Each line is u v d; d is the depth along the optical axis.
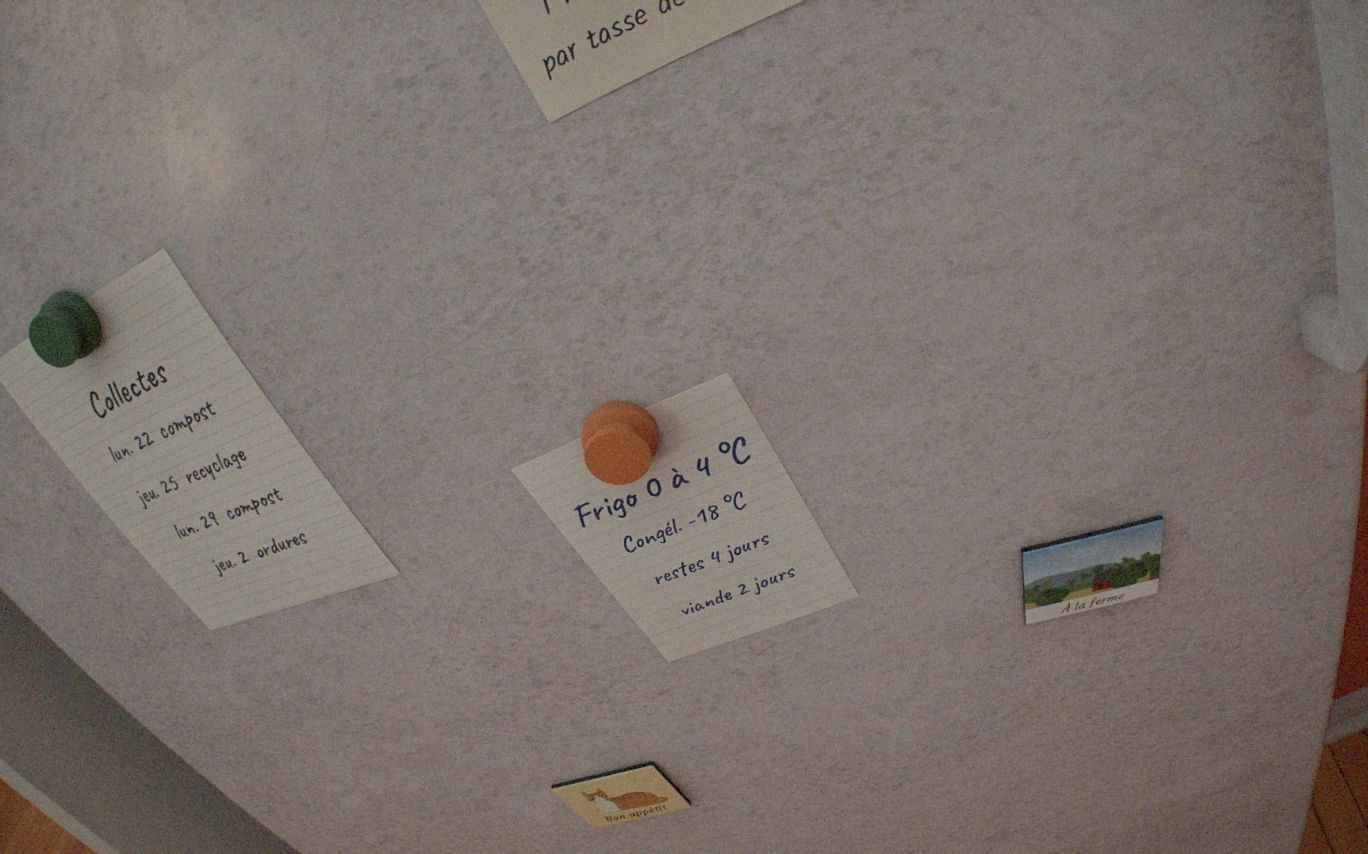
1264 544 0.397
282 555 0.419
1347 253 0.263
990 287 0.324
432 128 0.295
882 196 0.306
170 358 0.353
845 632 0.437
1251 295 0.319
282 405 0.367
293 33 0.274
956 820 0.545
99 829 0.595
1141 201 0.300
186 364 0.355
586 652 0.451
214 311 0.340
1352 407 0.347
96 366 0.356
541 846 0.576
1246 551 0.400
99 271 0.329
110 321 0.342
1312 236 0.301
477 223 0.317
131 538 0.419
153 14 0.267
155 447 0.382
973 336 0.337
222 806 0.728
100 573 0.438
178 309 0.339
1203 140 0.284
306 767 0.536
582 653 0.452
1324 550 0.399
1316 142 0.278
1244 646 0.443
